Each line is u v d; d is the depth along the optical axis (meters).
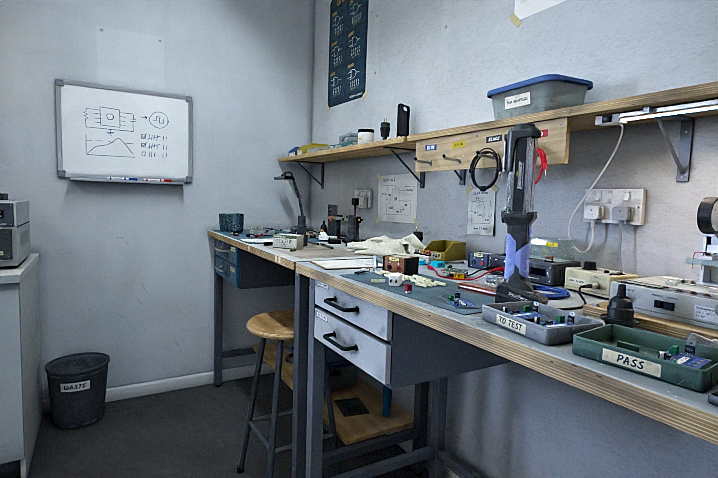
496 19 1.475
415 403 1.755
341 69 2.408
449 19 1.670
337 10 2.437
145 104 2.276
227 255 2.211
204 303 2.519
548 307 0.774
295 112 2.693
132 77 2.247
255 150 2.591
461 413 1.647
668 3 1.033
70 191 2.157
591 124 1.111
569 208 1.258
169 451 1.880
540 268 1.110
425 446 1.761
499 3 1.463
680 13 1.012
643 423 1.095
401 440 1.703
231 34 2.469
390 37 2.005
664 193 1.047
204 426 2.090
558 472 1.301
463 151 1.314
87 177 2.173
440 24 1.714
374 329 1.049
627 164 1.118
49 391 2.027
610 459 1.167
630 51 1.108
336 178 2.479
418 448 1.745
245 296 2.635
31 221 2.090
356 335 1.123
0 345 1.574
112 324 2.296
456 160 1.320
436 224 1.752
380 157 2.091
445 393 1.647
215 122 2.466
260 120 2.591
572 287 1.043
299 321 1.442
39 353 2.083
